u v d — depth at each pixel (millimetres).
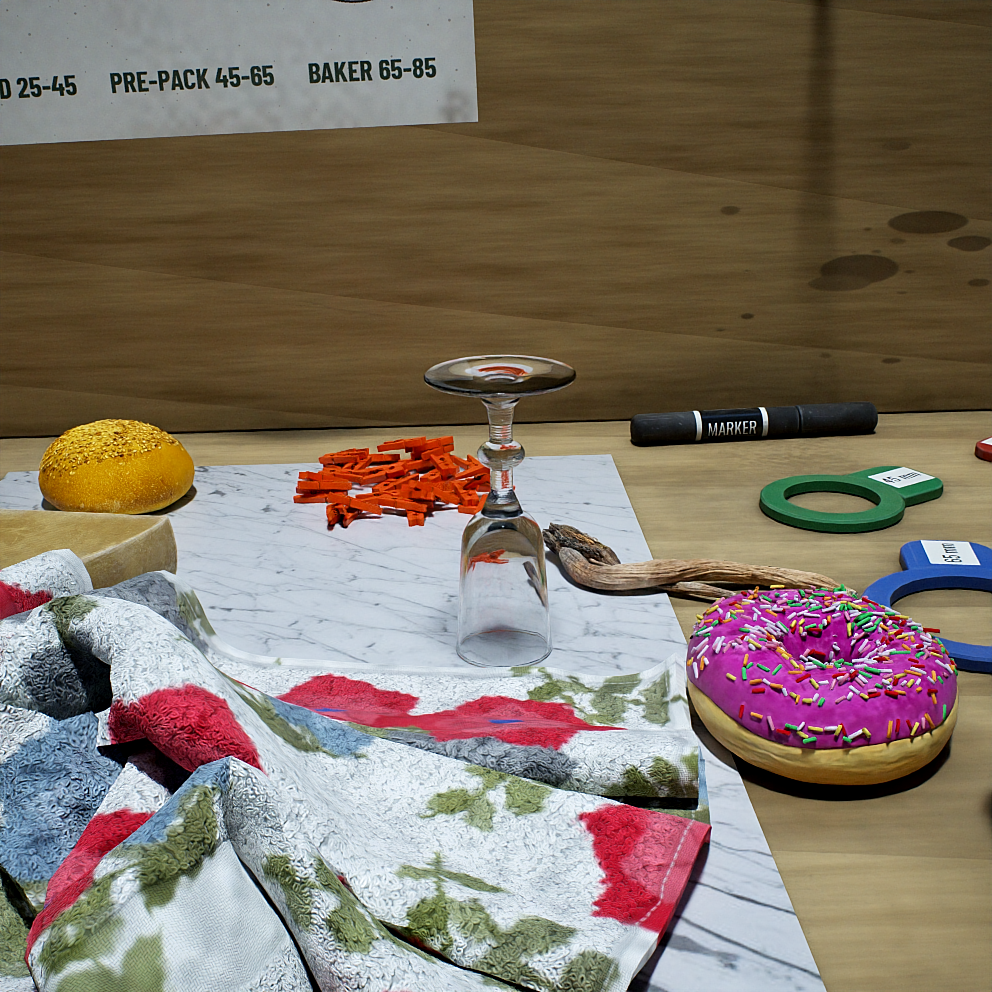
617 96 720
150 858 278
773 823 395
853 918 353
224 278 744
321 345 759
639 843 355
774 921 350
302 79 710
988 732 442
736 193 740
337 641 510
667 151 731
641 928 329
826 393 781
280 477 692
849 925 351
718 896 360
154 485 633
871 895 362
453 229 740
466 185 733
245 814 305
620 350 767
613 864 350
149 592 465
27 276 739
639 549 592
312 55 706
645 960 318
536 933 315
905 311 767
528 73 714
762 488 670
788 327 767
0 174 720
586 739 399
